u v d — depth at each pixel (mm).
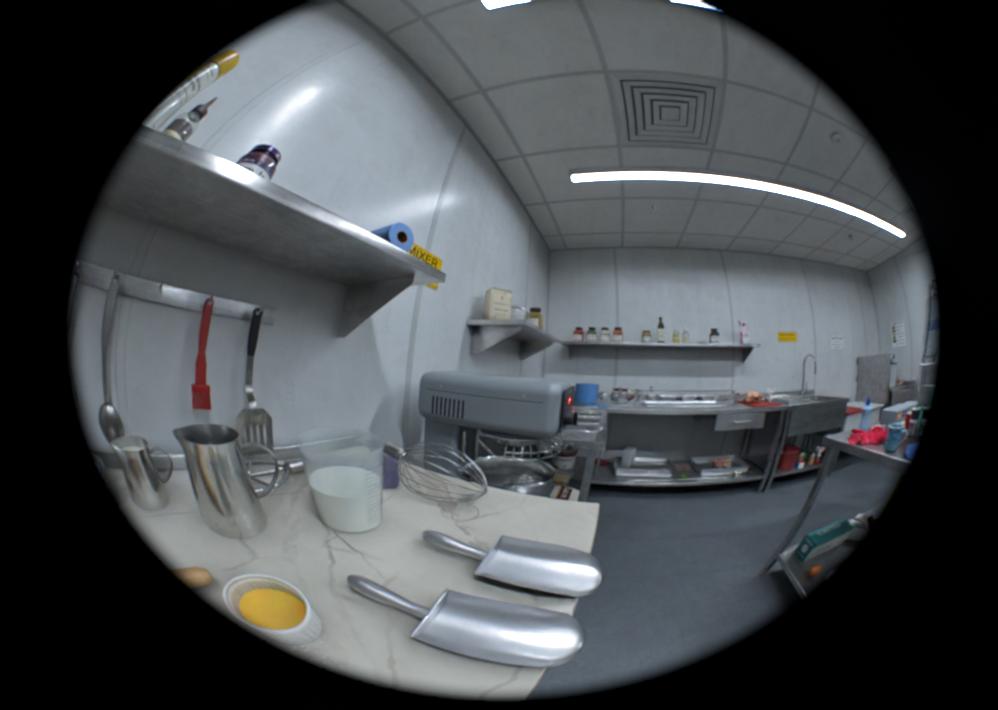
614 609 438
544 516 363
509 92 816
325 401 566
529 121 1035
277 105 253
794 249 1573
